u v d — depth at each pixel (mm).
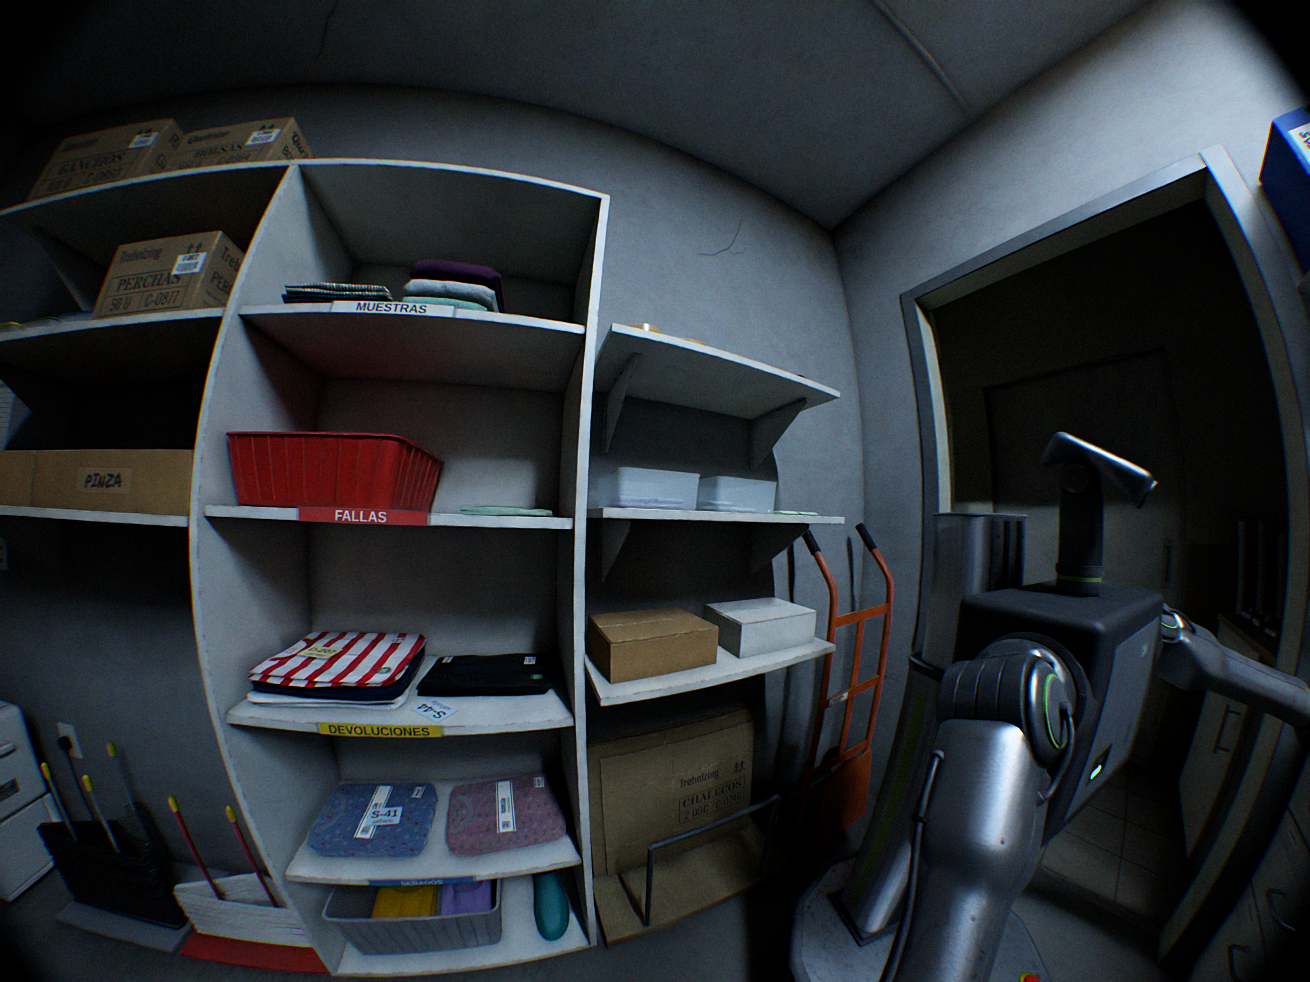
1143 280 540
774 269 1095
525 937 462
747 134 855
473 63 550
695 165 978
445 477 685
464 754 672
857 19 374
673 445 910
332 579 579
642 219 886
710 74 639
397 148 585
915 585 1005
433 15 370
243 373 332
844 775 852
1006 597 296
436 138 627
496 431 729
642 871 725
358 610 600
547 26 475
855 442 1231
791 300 1120
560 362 615
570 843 523
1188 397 477
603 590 831
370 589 614
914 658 458
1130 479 187
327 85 448
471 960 377
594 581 823
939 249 817
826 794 813
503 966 411
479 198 478
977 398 1454
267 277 327
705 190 988
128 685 313
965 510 1554
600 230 509
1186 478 514
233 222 339
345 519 376
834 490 1167
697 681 588
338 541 588
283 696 351
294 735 425
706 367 665
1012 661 196
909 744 417
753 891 657
